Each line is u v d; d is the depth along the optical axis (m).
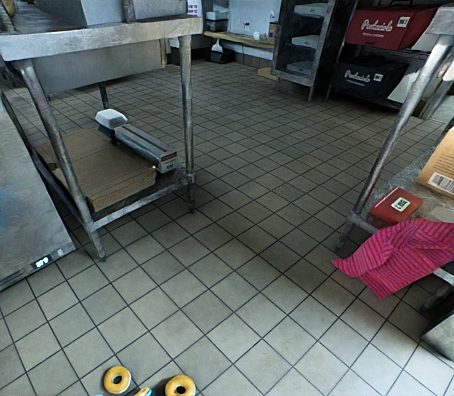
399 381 0.947
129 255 1.321
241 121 2.352
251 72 3.485
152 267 1.276
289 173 1.802
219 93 2.863
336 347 1.035
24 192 0.875
